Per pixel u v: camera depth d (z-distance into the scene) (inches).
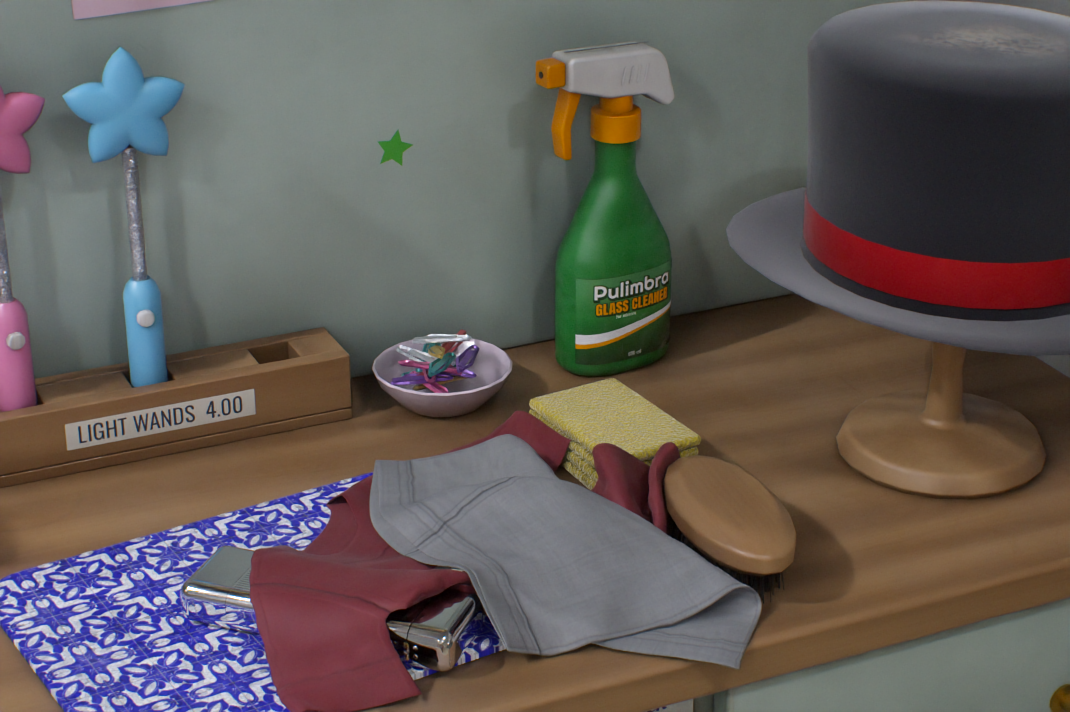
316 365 52.70
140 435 51.37
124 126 48.85
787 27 57.37
